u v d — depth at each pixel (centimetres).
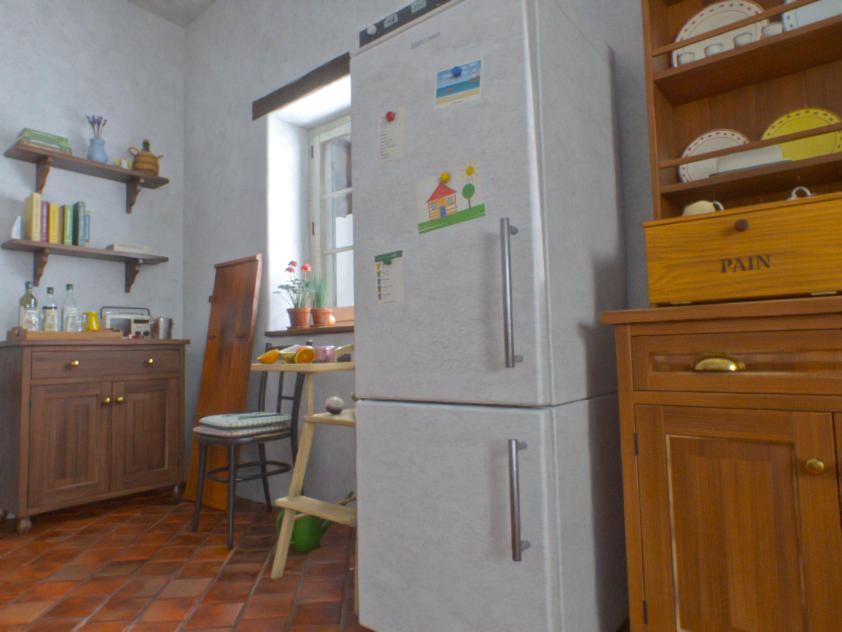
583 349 141.0
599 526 141.7
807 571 103.6
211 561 214.7
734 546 111.4
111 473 280.9
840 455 101.2
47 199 302.5
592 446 141.5
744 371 112.1
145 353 298.4
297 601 177.3
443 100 140.8
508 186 127.6
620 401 126.9
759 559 108.6
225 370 303.3
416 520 140.8
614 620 145.8
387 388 149.0
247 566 207.6
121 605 177.4
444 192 139.4
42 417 258.5
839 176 138.3
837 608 100.5
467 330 133.2
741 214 115.4
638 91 178.3
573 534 128.6
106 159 315.4
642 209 175.9
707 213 119.5
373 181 155.7
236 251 322.8
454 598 132.4
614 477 152.9
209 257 341.6
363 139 159.0
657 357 122.8
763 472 108.8
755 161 140.0
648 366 123.5
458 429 133.7
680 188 147.0
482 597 127.4
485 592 127.0
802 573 104.3
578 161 146.8
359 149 159.9
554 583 119.1
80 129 318.1
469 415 131.8
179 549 227.9
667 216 155.6
